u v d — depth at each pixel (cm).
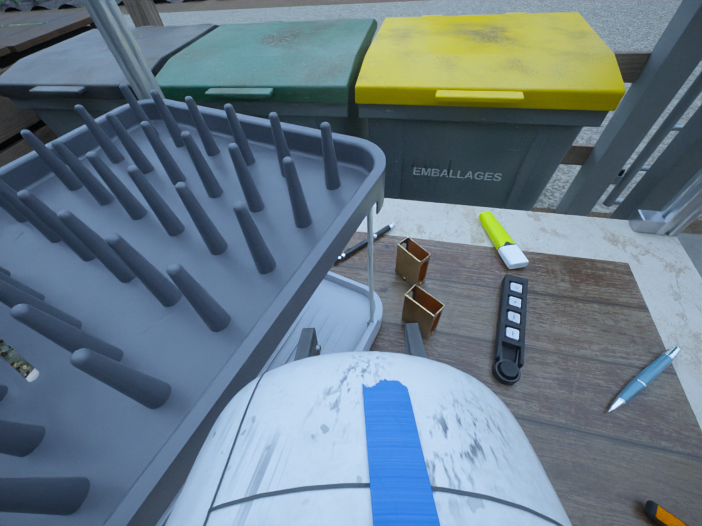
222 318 17.0
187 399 15.0
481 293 44.4
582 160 134.8
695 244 137.3
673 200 46.4
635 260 46.2
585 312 41.3
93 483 13.2
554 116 59.4
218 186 25.2
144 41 90.3
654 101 105.2
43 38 100.5
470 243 50.9
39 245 24.1
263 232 22.5
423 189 82.0
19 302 16.1
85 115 27.0
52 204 26.8
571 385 35.6
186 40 87.4
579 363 37.1
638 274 44.6
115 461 13.6
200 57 76.3
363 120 99.5
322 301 42.7
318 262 17.1
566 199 147.3
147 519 11.2
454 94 58.1
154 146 24.4
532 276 45.6
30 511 11.1
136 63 48.0
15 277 22.3
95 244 18.5
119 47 45.9
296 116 73.0
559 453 31.6
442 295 44.7
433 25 78.2
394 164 77.3
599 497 29.1
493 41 67.3
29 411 16.1
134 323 18.9
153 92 27.2
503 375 36.0
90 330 19.0
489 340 39.8
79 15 116.5
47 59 86.3
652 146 119.1
